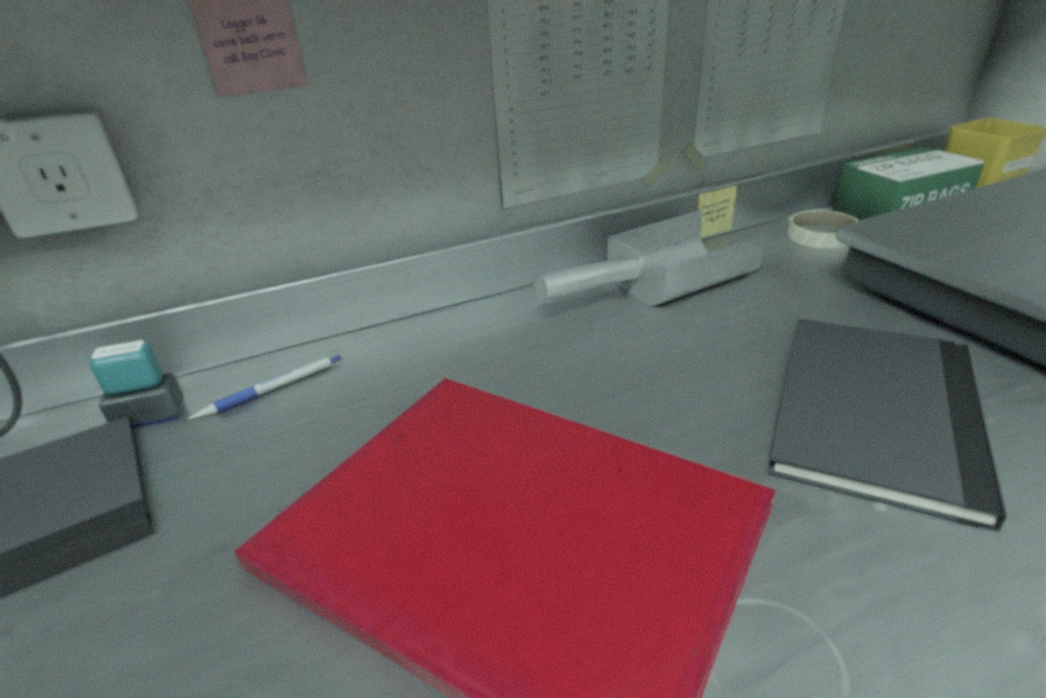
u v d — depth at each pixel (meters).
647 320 0.672
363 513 0.434
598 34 0.684
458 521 0.423
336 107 0.605
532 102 0.687
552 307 0.707
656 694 0.321
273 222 0.628
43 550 0.426
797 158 0.899
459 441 0.493
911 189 0.808
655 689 0.323
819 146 0.906
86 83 0.519
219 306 0.610
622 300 0.713
